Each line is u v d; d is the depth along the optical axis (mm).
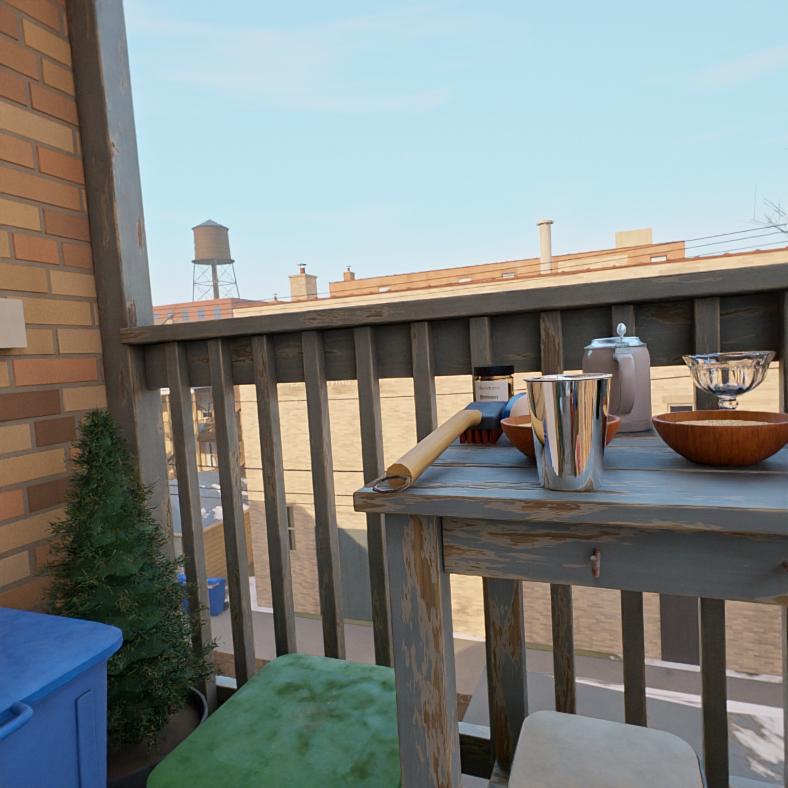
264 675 963
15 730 600
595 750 733
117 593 1024
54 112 1297
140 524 1116
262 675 964
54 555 1266
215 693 1403
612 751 730
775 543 448
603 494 479
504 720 985
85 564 1043
